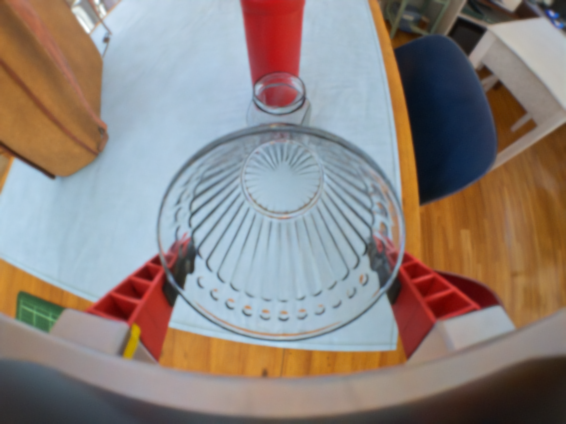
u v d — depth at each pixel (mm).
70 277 281
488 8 1151
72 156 289
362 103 380
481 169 339
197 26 454
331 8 483
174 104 376
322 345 269
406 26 1423
